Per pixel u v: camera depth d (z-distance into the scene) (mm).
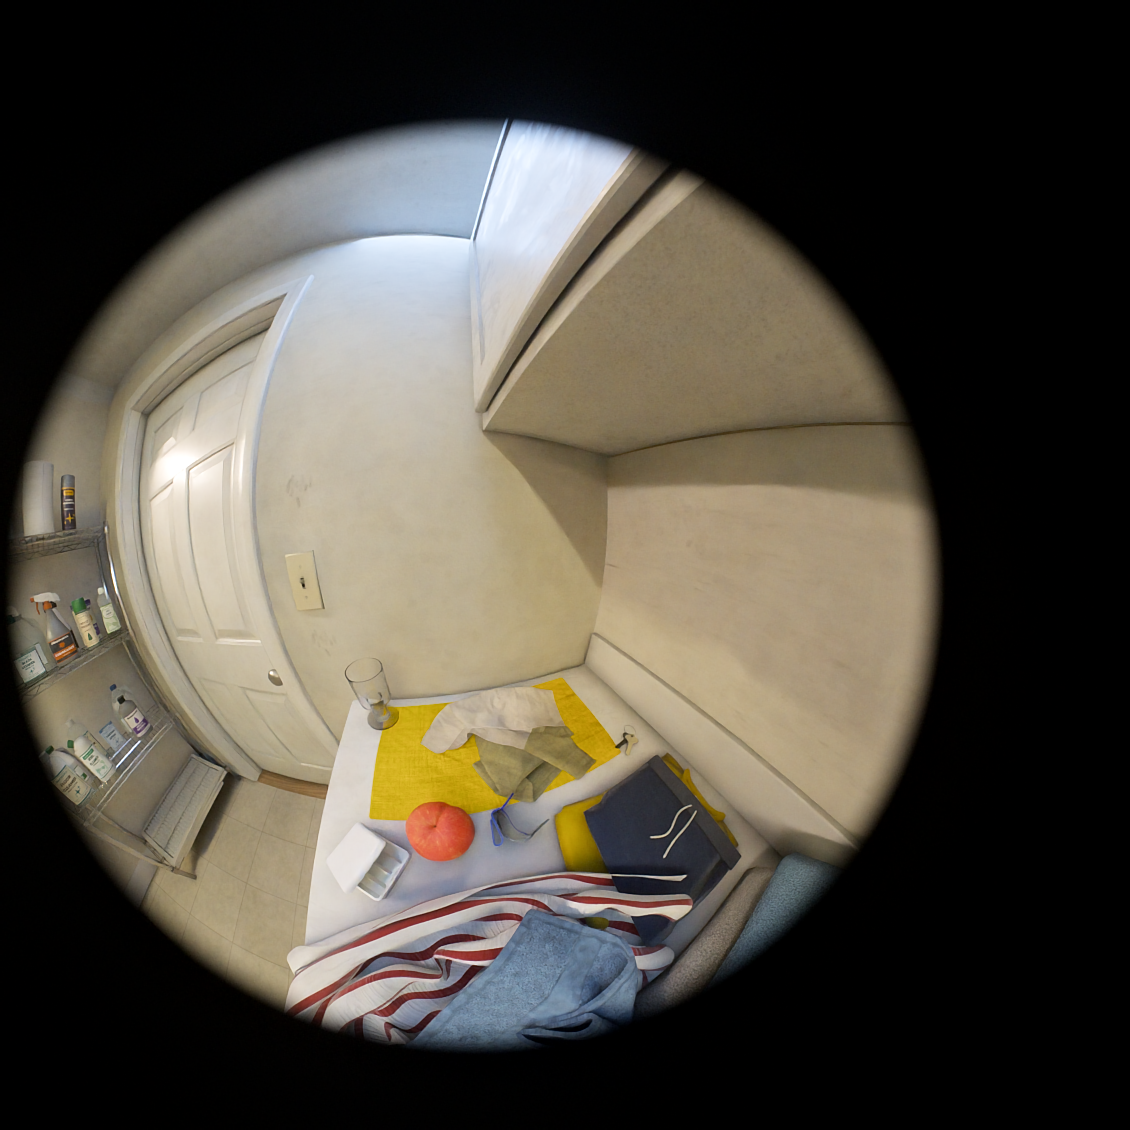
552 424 255
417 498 320
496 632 423
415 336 207
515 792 200
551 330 76
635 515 328
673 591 260
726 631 155
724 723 121
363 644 368
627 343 62
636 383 107
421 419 279
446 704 401
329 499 284
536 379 148
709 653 181
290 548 286
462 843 107
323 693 378
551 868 82
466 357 247
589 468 366
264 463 221
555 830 134
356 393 232
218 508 254
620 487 350
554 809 167
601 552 429
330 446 255
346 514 299
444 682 432
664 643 277
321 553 305
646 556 317
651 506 284
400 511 320
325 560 310
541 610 432
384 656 385
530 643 451
